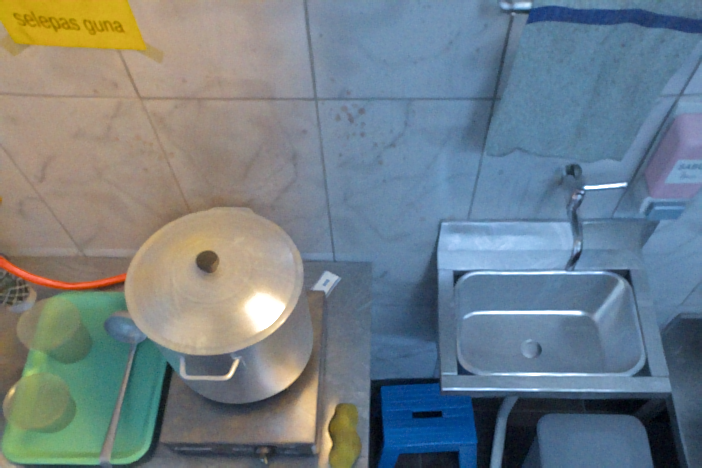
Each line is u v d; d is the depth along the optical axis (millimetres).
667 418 1982
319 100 943
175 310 848
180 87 928
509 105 847
